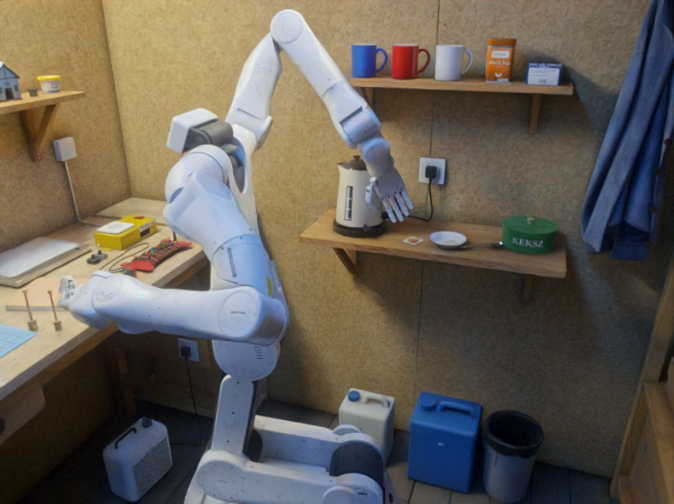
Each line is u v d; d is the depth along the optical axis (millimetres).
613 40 1522
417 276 2012
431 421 1953
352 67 1695
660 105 1421
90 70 2026
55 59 1873
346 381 2313
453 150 1793
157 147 2192
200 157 1082
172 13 1950
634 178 1497
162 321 954
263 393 2481
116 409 2422
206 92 2023
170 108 2103
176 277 1749
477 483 2051
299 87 1893
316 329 2263
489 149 1753
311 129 1936
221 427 1465
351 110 1351
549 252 1635
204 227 949
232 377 1395
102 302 999
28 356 1243
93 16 2003
